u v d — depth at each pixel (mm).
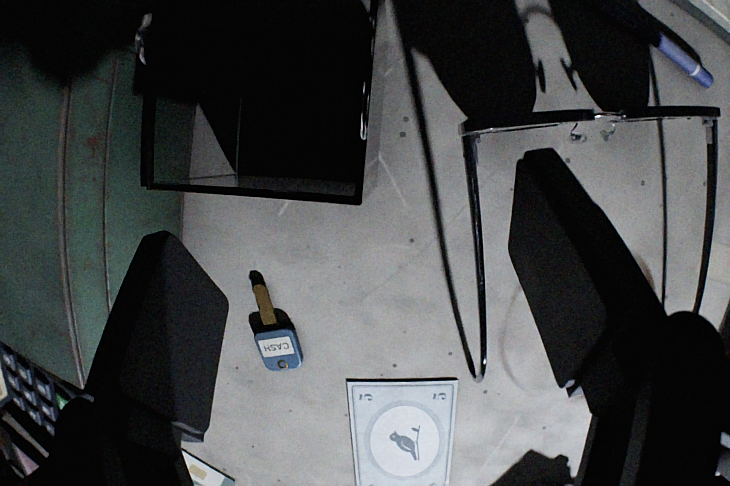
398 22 159
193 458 234
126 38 112
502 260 180
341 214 183
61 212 101
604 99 156
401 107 169
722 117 145
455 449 209
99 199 120
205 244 195
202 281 83
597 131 160
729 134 146
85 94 100
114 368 51
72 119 97
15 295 112
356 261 188
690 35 137
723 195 155
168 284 69
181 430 64
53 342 114
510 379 194
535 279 67
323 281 192
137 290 62
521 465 208
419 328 192
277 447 222
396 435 208
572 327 52
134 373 54
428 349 195
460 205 176
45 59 89
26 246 106
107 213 126
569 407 195
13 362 203
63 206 102
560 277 54
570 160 165
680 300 173
